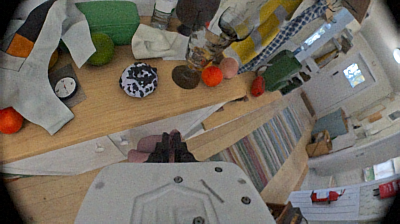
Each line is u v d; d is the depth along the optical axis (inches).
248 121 66.10
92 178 27.83
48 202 17.43
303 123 100.39
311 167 76.01
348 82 96.98
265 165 58.60
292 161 70.69
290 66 38.65
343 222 21.51
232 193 2.43
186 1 11.37
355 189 29.20
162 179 2.61
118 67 10.13
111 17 8.46
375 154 42.28
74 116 6.95
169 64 12.87
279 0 14.81
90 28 7.54
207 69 12.67
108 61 8.97
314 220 31.14
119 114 8.71
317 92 131.54
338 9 27.69
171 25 16.09
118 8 9.28
